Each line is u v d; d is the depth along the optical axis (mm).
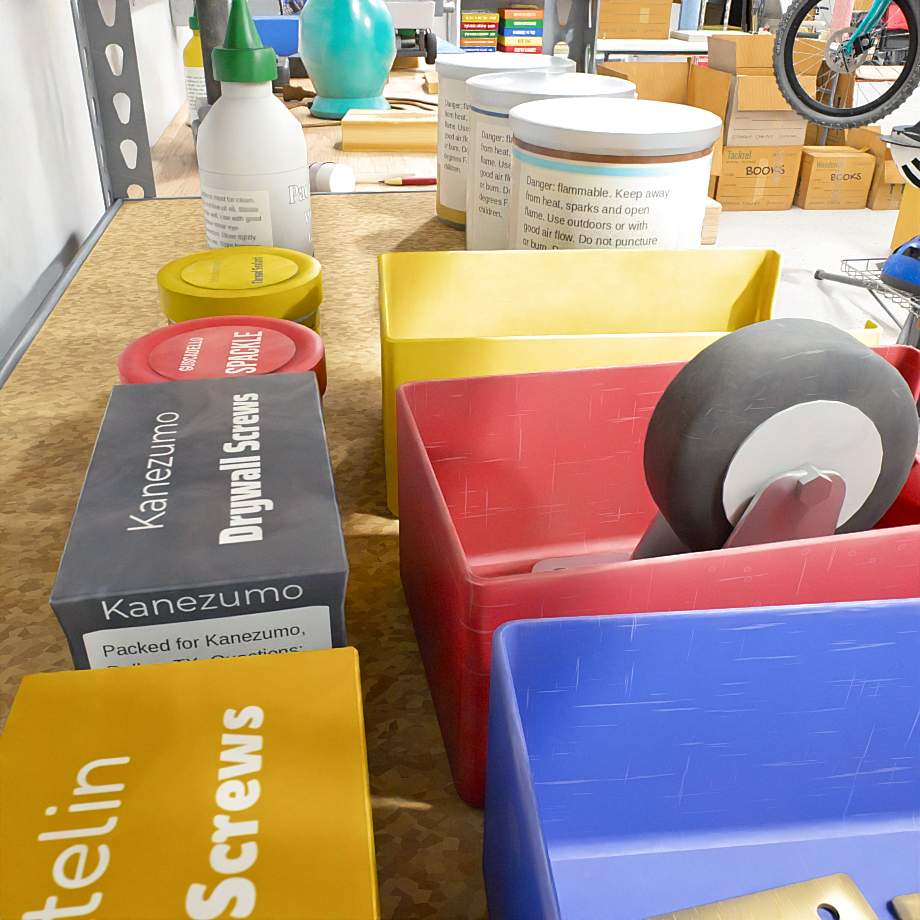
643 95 4549
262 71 446
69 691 158
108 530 201
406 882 211
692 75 4501
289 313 400
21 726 150
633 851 215
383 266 382
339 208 758
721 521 249
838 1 4658
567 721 195
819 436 239
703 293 421
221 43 998
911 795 219
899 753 211
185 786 140
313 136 1217
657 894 205
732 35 4360
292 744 148
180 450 234
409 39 1872
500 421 292
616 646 185
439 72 663
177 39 1472
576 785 205
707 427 234
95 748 146
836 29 4712
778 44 3000
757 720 200
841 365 231
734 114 4220
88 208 802
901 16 10057
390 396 320
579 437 302
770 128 4288
